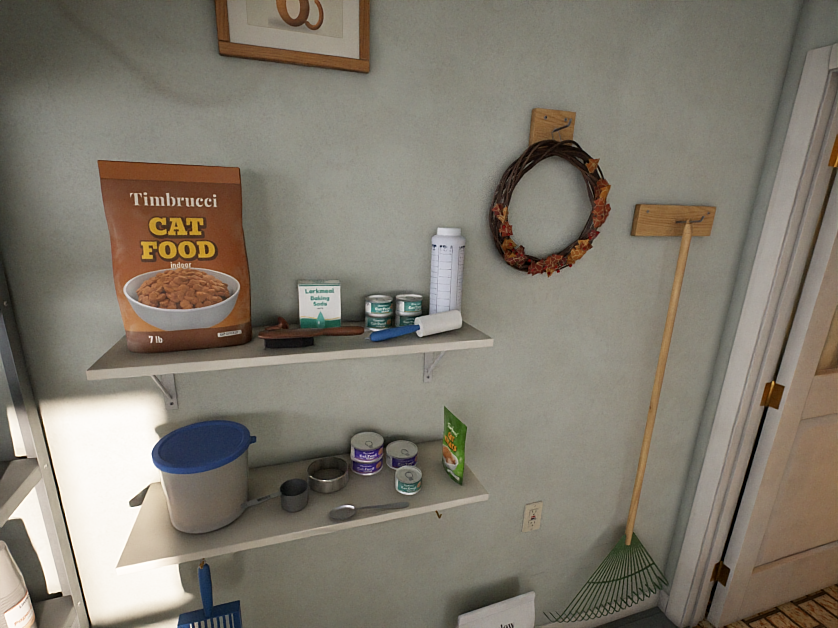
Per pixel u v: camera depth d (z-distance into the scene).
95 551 1.023
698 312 1.428
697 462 1.614
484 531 1.402
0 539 0.950
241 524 0.895
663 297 1.361
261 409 1.053
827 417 1.560
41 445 0.892
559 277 1.217
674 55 1.135
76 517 0.988
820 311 1.355
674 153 1.222
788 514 1.644
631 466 1.538
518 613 1.398
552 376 1.309
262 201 0.925
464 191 1.059
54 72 0.763
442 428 1.236
